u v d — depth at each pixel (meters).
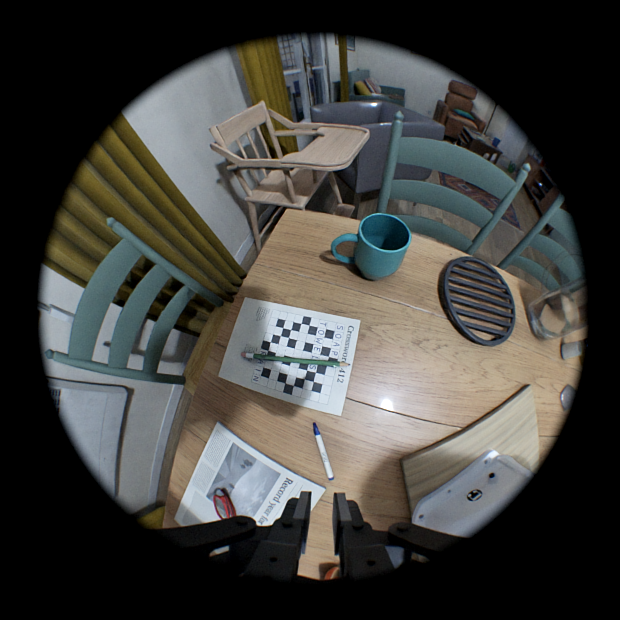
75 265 0.252
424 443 0.204
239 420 0.245
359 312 0.285
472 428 0.188
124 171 0.309
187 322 0.752
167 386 0.881
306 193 0.685
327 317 0.284
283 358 0.262
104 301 0.293
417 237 0.325
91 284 0.249
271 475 0.207
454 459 0.176
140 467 0.636
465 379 0.227
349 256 0.324
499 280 0.261
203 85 0.407
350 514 0.059
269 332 0.286
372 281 0.301
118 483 0.444
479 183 0.306
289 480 0.202
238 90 0.578
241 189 1.024
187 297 0.531
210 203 0.847
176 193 0.506
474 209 0.367
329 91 1.388
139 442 0.661
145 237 0.467
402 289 0.291
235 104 0.629
